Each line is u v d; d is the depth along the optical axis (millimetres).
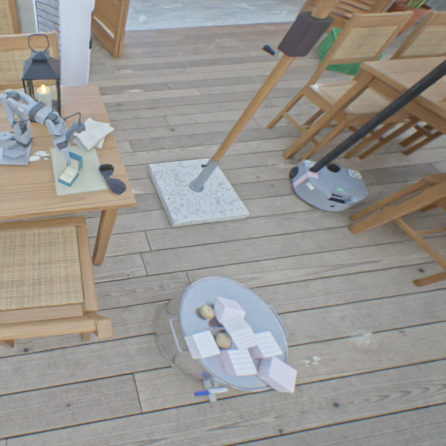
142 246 1512
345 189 1576
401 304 1318
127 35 3335
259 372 807
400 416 1055
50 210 797
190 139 2089
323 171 1667
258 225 1599
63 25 1669
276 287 1368
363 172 1871
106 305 1313
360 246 1516
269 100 2429
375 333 1238
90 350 1193
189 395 1094
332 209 1618
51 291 932
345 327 1253
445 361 1170
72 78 2047
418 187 1308
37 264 993
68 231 1081
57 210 798
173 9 3921
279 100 2430
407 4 3162
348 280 1392
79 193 837
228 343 831
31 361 1167
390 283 1383
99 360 1169
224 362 820
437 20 1550
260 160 1944
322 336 1229
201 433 1022
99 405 1074
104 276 1403
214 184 1718
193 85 2591
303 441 1009
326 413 1060
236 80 2650
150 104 2389
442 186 1180
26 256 1013
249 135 2120
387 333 1238
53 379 1127
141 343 1210
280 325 897
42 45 1369
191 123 2216
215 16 3743
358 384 1118
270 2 4116
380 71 1323
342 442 1008
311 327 1253
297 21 890
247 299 953
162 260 1459
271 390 1106
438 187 1192
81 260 1000
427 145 2050
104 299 1330
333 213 1654
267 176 1846
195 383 1119
